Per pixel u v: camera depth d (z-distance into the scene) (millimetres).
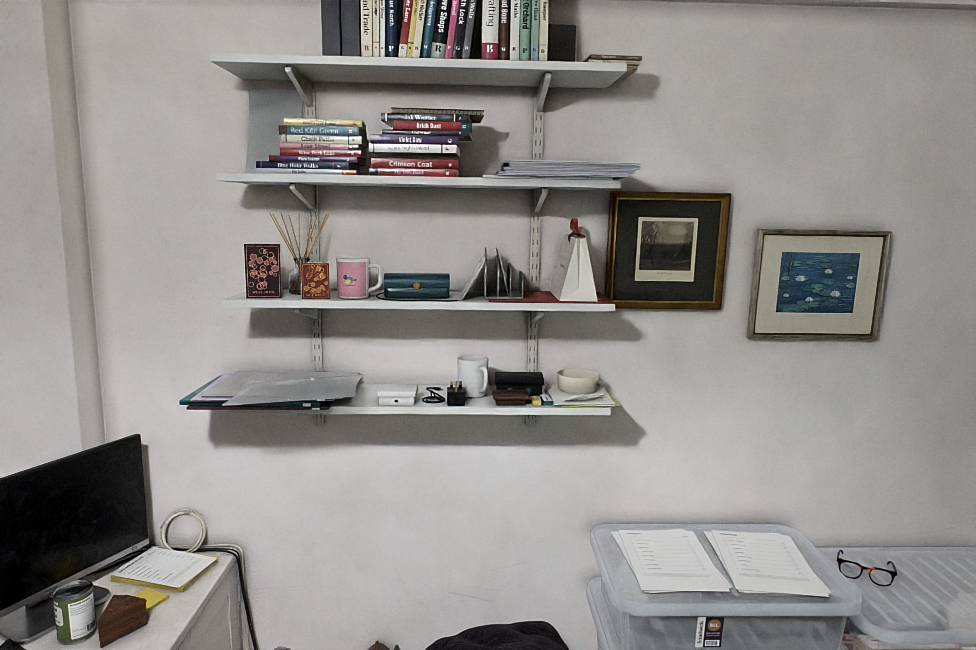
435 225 1750
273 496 1861
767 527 1927
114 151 1692
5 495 1441
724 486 1901
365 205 1735
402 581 1917
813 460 1897
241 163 1707
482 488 1878
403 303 1551
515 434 1854
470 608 1939
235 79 1672
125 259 1738
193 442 1827
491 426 1848
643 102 1715
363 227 1745
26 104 1562
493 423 1847
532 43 1472
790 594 1563
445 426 1843
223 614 1783
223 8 1644
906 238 1798
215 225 1731
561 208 1754
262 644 1936
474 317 1795
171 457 1832
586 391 1692
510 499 1886
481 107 1704
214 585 1694
